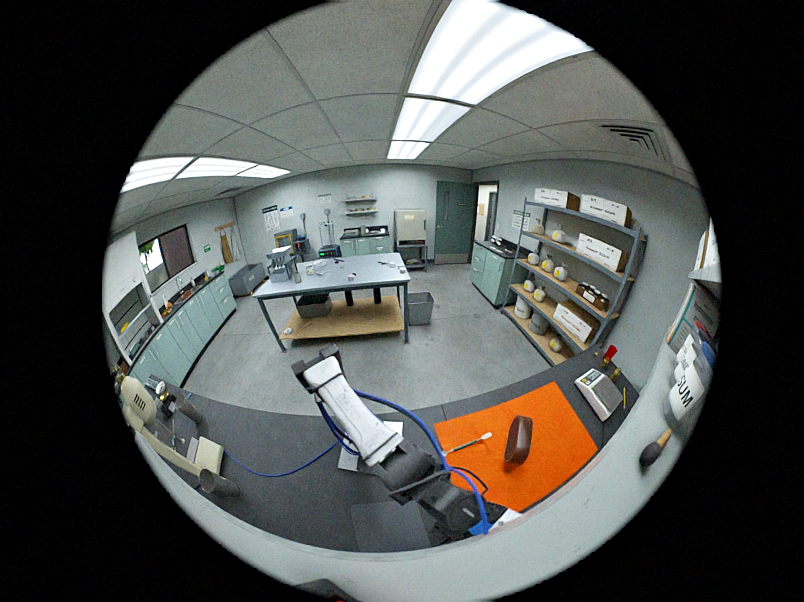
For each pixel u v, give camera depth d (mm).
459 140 1683
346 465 402
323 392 236
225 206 2384
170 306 1019
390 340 2205
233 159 936
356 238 3409
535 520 60
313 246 3836
